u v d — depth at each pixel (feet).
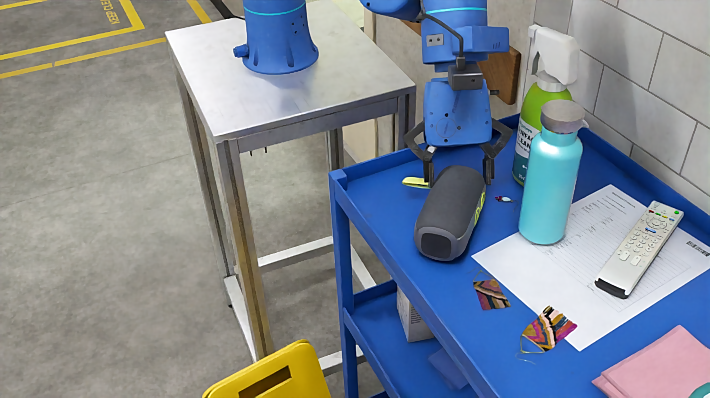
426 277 3.186
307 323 6.650
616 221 3.435
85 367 6.339
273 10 4.250
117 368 6.317
